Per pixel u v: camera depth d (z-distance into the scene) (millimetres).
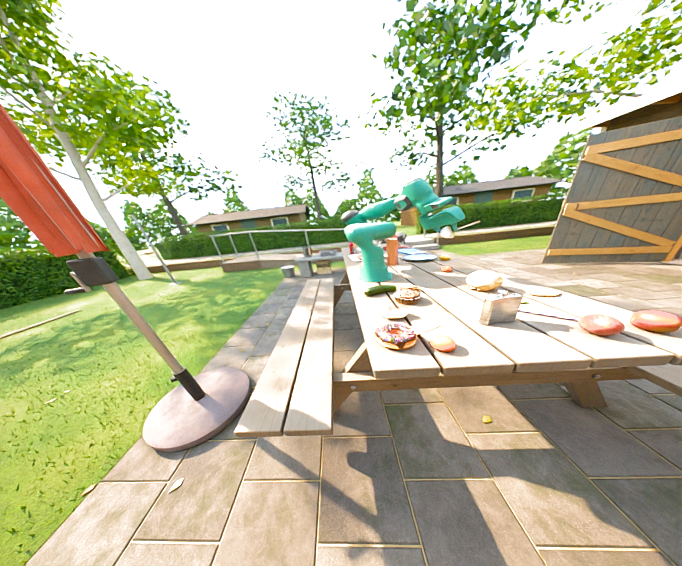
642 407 816
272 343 1574
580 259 2644
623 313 517
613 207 2304
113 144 4171
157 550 577
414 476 678
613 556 488
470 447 744
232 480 723
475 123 4476
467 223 6520
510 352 423
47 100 3588
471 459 708
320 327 1066
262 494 675
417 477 676
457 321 563
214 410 954
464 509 591
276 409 606
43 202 549
